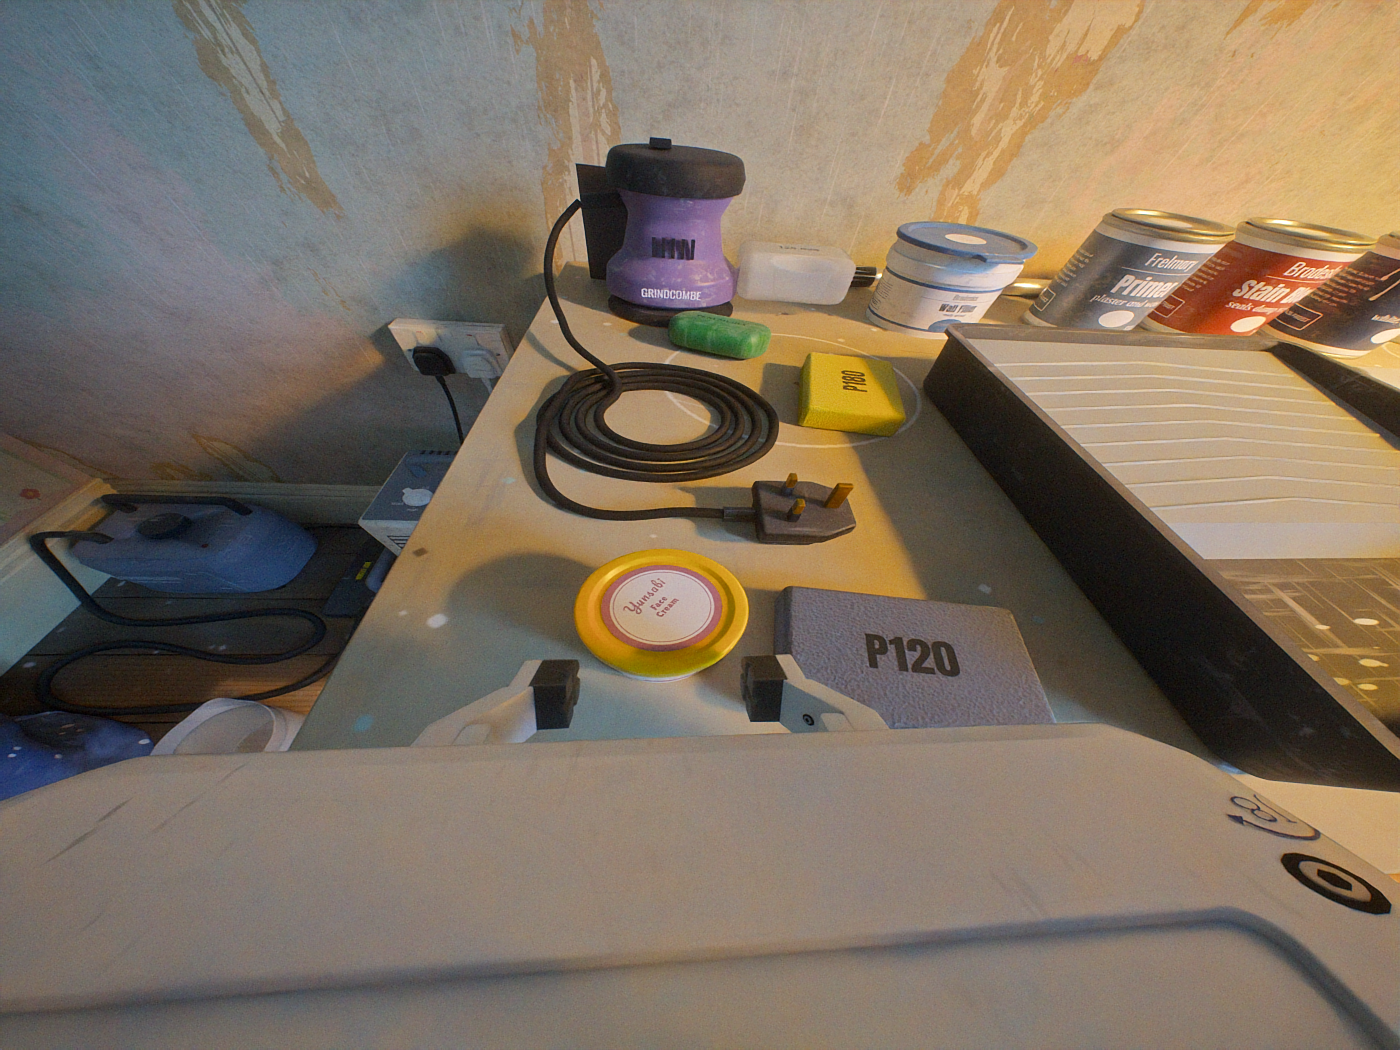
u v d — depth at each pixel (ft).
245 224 1.712
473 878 0.186
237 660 2.830
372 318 2.080
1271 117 1.475
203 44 1.285
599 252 1.558
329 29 1.263
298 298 1.985
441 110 1.423
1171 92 1.415
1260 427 0.979
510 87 1.378
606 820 0.215
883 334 1.485
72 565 3.014
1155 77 1.382
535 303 2.026
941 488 0.943
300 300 1.994
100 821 0.209
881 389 1.077
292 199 1.639
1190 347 1.189
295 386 2.442
